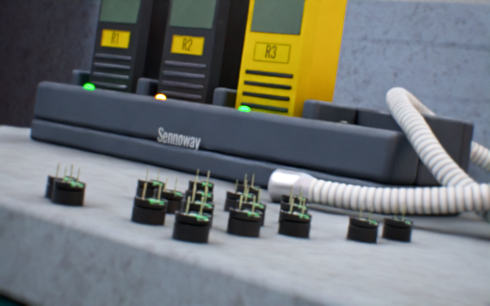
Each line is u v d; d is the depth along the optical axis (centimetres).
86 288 31.7
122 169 55.6
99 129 65.8
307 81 58.7
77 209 35.0
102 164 57.2
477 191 44.9
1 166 47.2
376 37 80.3
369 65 80.5
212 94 63.7
